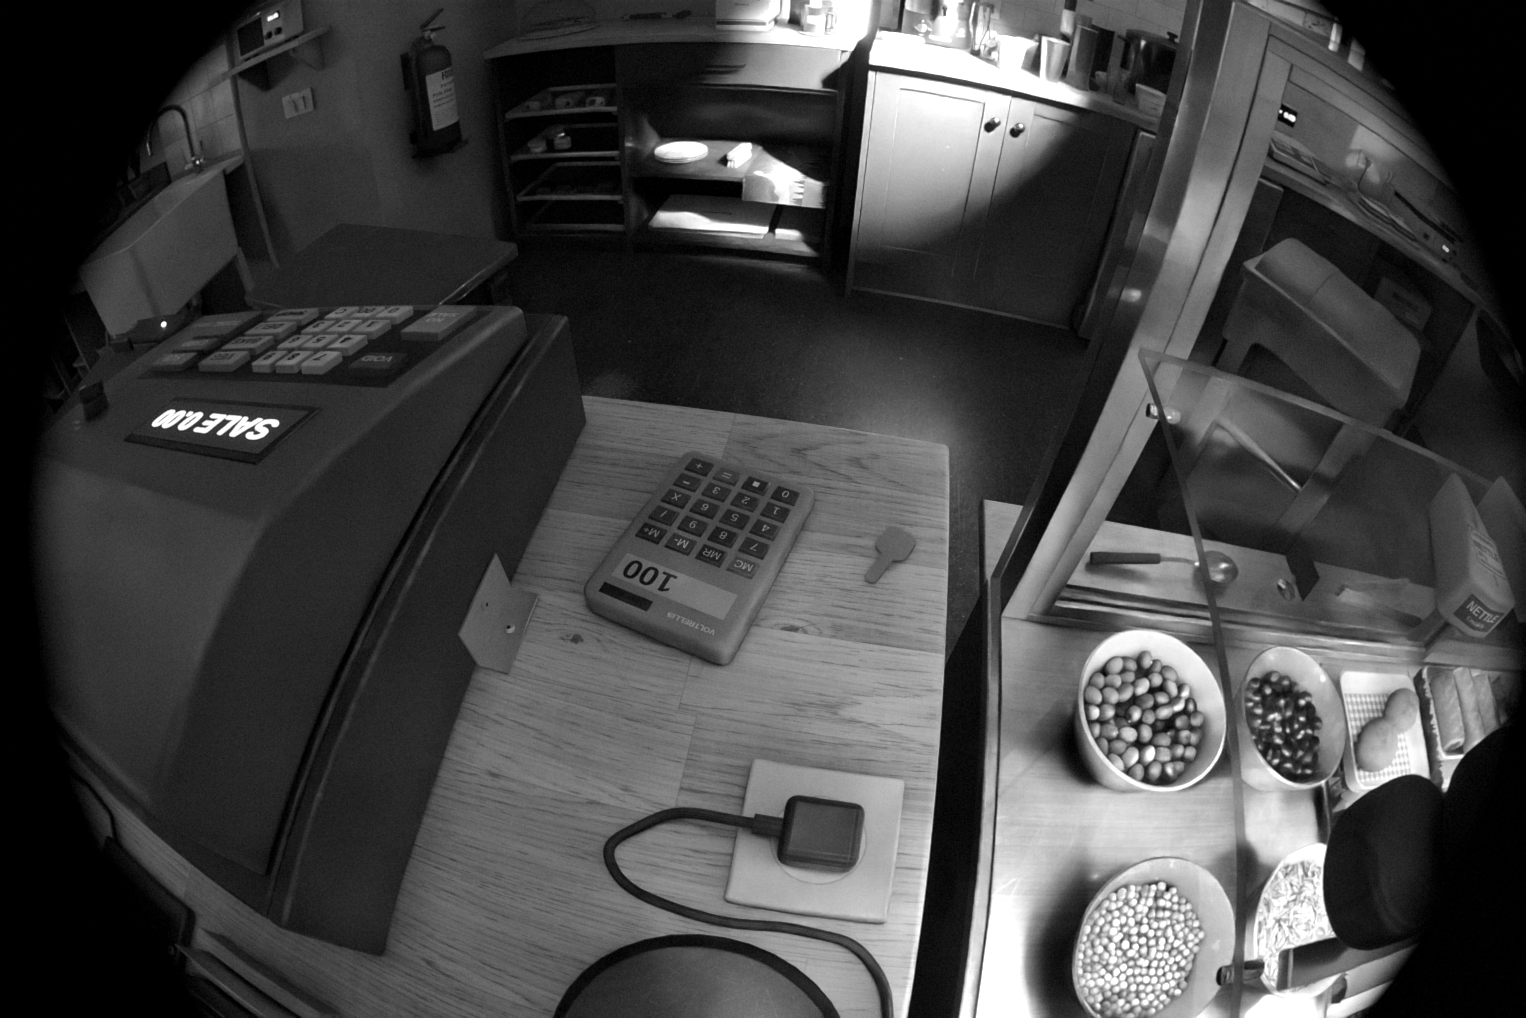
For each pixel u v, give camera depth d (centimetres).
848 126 221.0
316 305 89.8
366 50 127.8
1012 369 207.1
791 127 228.7
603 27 183.7
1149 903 48.5
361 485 27.8
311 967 25.7
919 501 49.7
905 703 39.9
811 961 30.2
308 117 138.5
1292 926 43.2
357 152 150.6
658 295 223.3
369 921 26.4
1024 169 177.7
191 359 33.5
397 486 30.9
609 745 37.3
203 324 41.0
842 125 190.6
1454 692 59.1
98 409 27.5
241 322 38.5
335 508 26.0
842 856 30.9
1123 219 177.5
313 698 25.1
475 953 28.7
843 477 50.8
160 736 15.6
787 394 192.9
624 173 212.3
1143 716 59.4
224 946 22.9
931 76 159.7
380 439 28.8
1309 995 36.7
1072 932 49.8
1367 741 55.9
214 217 143.0
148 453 24.2
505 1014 26.7
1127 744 59.2
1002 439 186.3
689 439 52.6
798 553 46.4
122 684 16.4
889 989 28.8
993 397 197.5
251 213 165.9
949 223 198.2
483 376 37.9
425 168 181.8
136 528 20.5
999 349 213.4
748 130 231.9
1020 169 177.3
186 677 17.2
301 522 23.6
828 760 37.5
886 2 181.9
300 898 20.9
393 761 30.0
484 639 39.9
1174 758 57.1
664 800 35.5
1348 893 16.9
